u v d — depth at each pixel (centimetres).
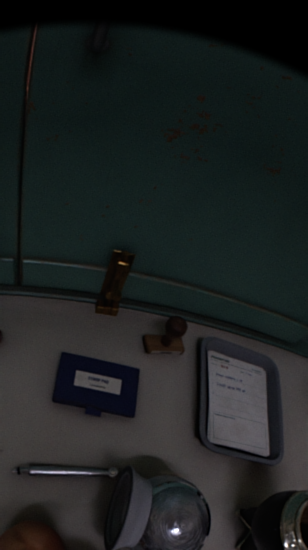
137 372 42.8
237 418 45.3
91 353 43.7
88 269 37.8
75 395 40.9
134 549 35.5
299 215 24.1
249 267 34.4
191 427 44.6
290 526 31.8
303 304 38.8
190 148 19.5
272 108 12.4
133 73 12.0
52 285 41.0
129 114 16.5
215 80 11.2
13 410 40.8
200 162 20.9
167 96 14.0
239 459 45.3
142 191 25.7
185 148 19.6
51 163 22.5
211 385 45.3
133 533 33.0
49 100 15.1
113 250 35.0
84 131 18.7
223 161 20.2
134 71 11.7
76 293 43.7
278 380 46.3
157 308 45.6
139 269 38.0
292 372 50.0
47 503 40.0
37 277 39.3
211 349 46.5
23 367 41.8
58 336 43.2
